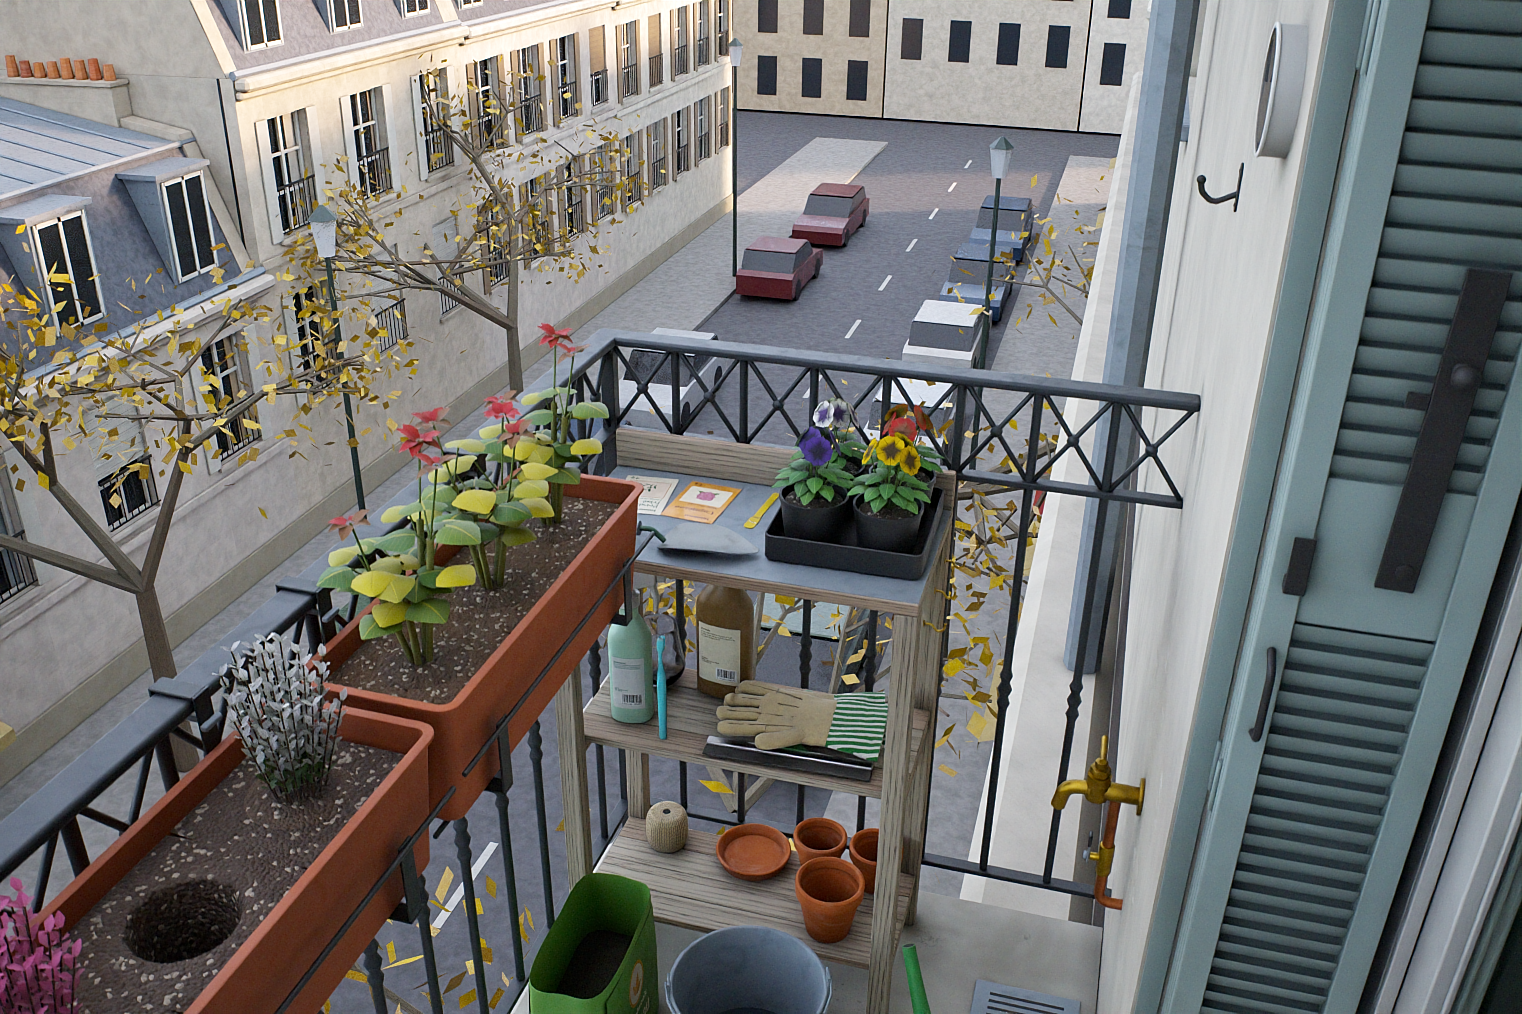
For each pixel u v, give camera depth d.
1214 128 2.303
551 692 1.451
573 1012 1.774
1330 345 1.019
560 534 1.545
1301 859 1.257
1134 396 1.767
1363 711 1.155
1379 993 1.285
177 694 1.115
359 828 1.065
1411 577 1.069
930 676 2.005
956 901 2.293
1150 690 1.950
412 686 1.264
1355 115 0.986
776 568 1.737
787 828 2.307
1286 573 1.112
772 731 1.909
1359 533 1.083
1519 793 1.073
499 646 1.288
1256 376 1.136
